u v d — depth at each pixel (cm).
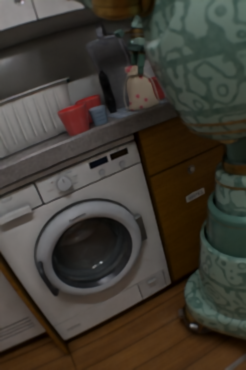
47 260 89.1
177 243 116.9
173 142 98.2
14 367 109.5
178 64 49.7
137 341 110.3
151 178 99.5
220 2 38.3
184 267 124.7
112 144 89.9
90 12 96.5
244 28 39.9
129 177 97.2
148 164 96.9
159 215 107.3
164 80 56.9
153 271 118.8
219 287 79.0
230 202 70.2
